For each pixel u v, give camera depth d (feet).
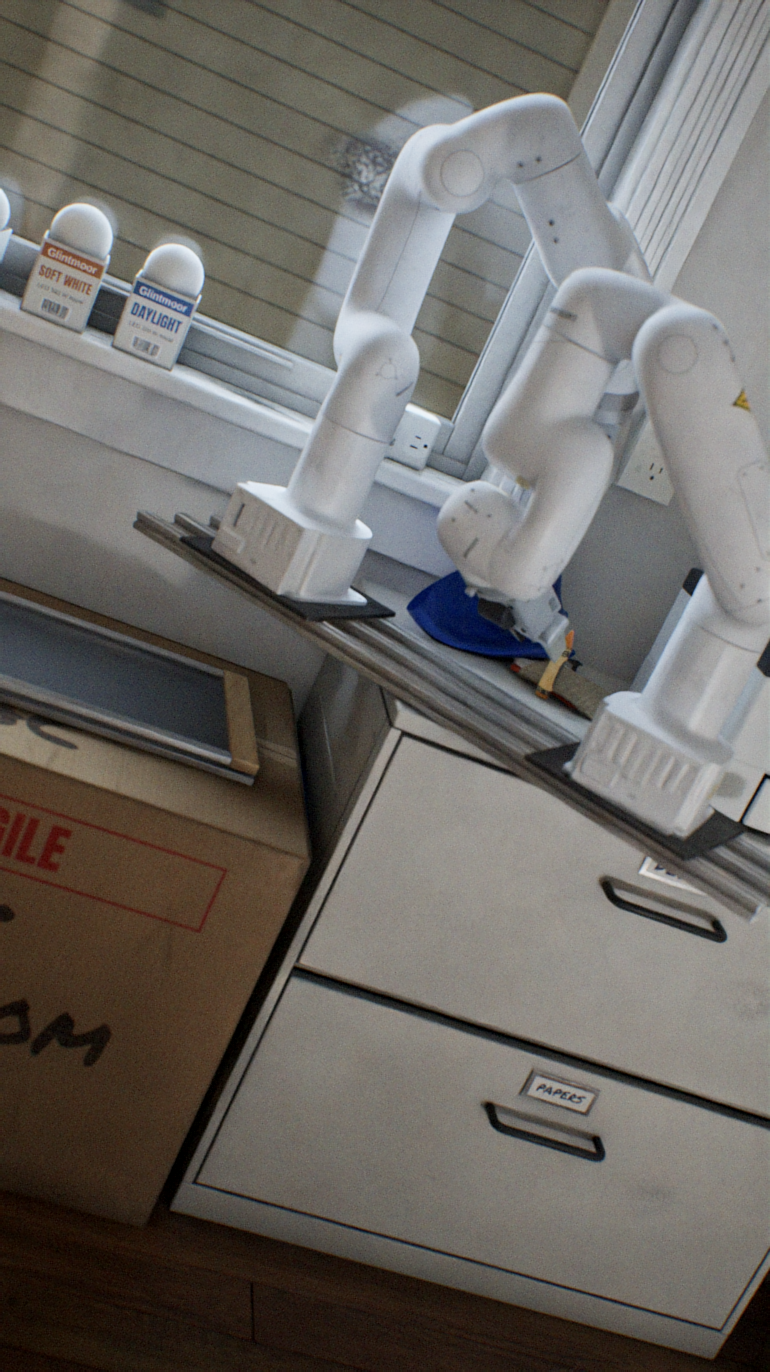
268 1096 5.317
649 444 6.132
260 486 5.331
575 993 5.310
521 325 6.204
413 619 5.709
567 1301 5.791
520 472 4.579
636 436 6.144
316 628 5.094
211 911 4.902
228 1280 5.253
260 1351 5.015
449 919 5.151
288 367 6.115
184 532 5.600
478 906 5.146
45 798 4.699
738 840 4.878
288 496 5.272
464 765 4.957
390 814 4.989
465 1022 6.914
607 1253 5.728
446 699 4.931
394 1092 5.370
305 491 5.221
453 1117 5.435
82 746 4.917
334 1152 5.430
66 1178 5.192
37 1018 4.963
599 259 5.047
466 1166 5.516
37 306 5.668
